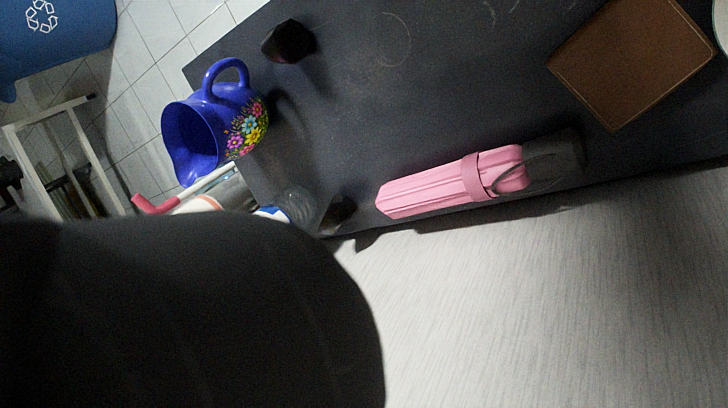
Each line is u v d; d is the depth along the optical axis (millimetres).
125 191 2694
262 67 535
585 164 363
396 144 494
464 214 527
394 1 416
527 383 260
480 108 427
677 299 256
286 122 560
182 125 526
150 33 1883
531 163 381
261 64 533
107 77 2207
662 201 356
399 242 542
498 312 336
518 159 391
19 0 1496
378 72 462
